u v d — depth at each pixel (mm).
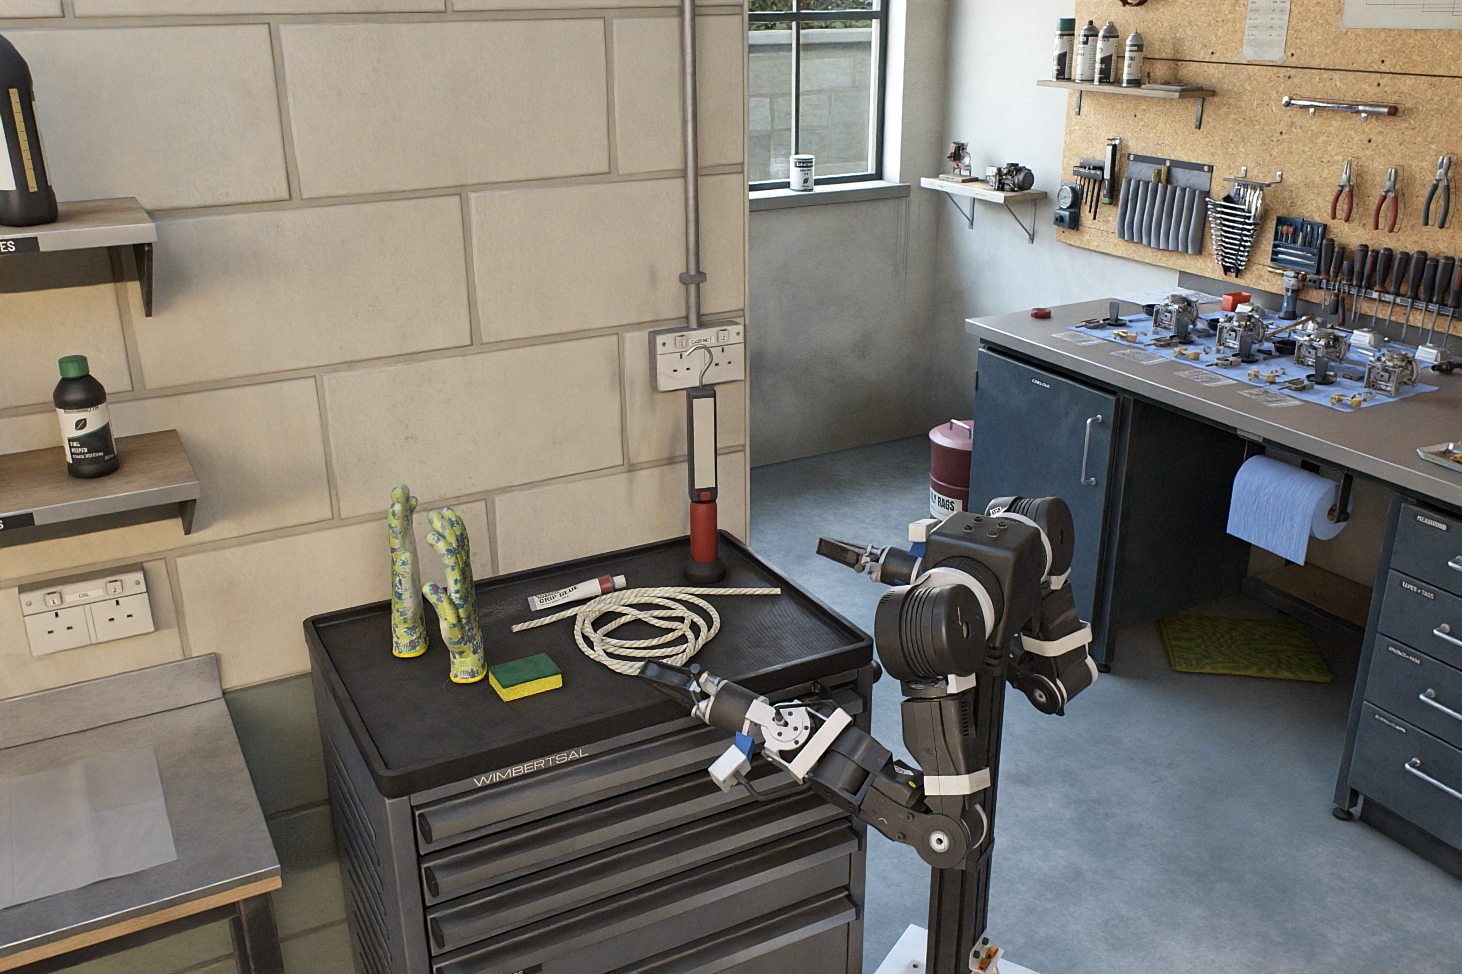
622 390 2005
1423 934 2680
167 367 1679
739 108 1942
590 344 1951
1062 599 1681
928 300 5441
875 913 2754
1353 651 3806
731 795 1688
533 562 2025
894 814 1412
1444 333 3450
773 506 4894
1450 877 2849
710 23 1877
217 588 1802
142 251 1473
